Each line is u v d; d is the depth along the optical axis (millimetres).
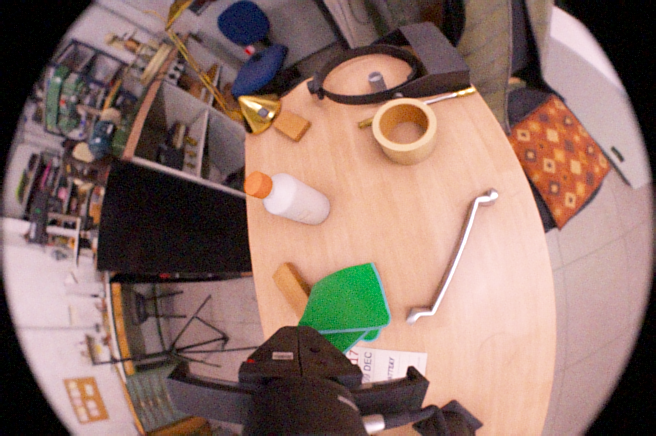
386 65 330
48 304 718
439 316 247
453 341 231
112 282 754
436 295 254
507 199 220
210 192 954
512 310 198
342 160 348
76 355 837
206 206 915
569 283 543
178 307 1995
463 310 233
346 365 106
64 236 844
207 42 1085
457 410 198
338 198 342
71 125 436
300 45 1381
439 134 275
